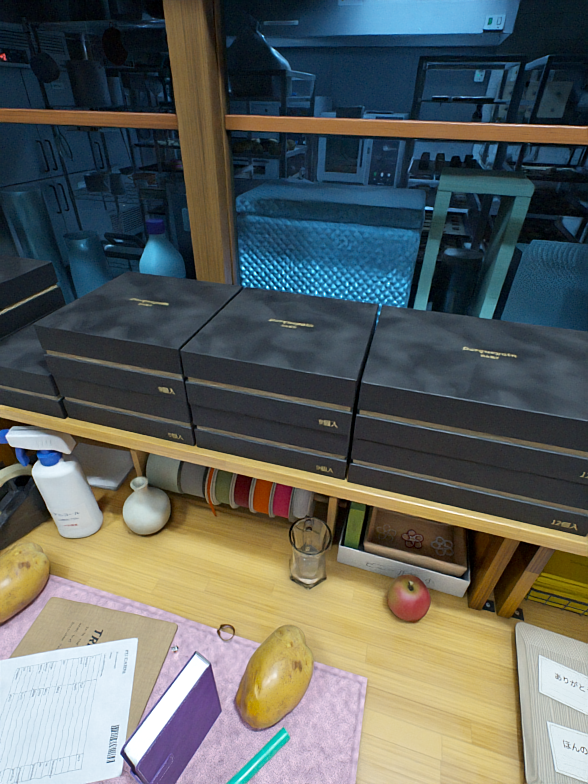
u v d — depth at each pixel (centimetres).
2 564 60.0
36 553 63.5
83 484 68.2
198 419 49.6
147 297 55.3
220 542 72.6
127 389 50.1
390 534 71.7
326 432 45.1
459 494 44.4
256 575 67.7
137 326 48.4
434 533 72.0
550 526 43.3
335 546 72.3
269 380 42.9
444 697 54.3
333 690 54.4
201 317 50.6
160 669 55.7
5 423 83.3
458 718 52.5
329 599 64.7
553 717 52.5
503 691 55.0
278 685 48.7
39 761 48.0
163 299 54.9
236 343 45.5
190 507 78.6
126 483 83.2
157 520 70.4
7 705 52.0
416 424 41.1
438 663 57.6
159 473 74.0
